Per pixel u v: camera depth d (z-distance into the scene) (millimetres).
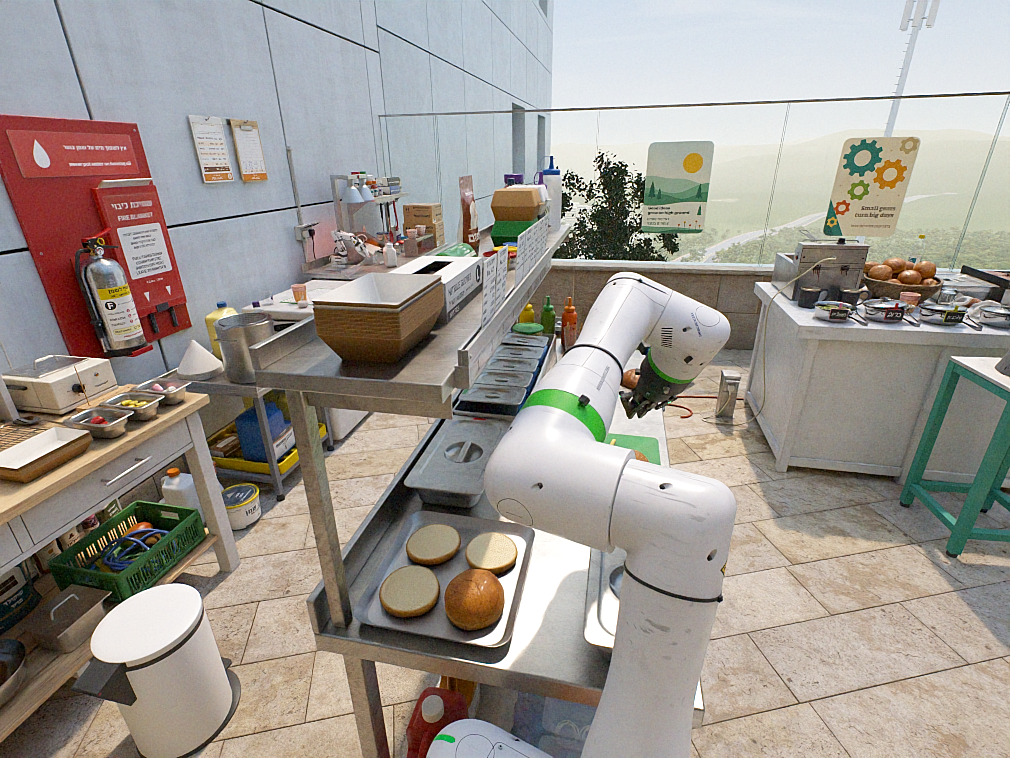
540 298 4718
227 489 2445
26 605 1711
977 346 2314
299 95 3438
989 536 2112
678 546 526
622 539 561
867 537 2294
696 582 524
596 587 813
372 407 654
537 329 1887
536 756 640
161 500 2392
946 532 2317
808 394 2590
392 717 1586
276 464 2530
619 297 854
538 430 629
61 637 1555
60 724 1585
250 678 1713
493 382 1477
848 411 2580
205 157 2684
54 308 2023
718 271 4262
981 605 1947
